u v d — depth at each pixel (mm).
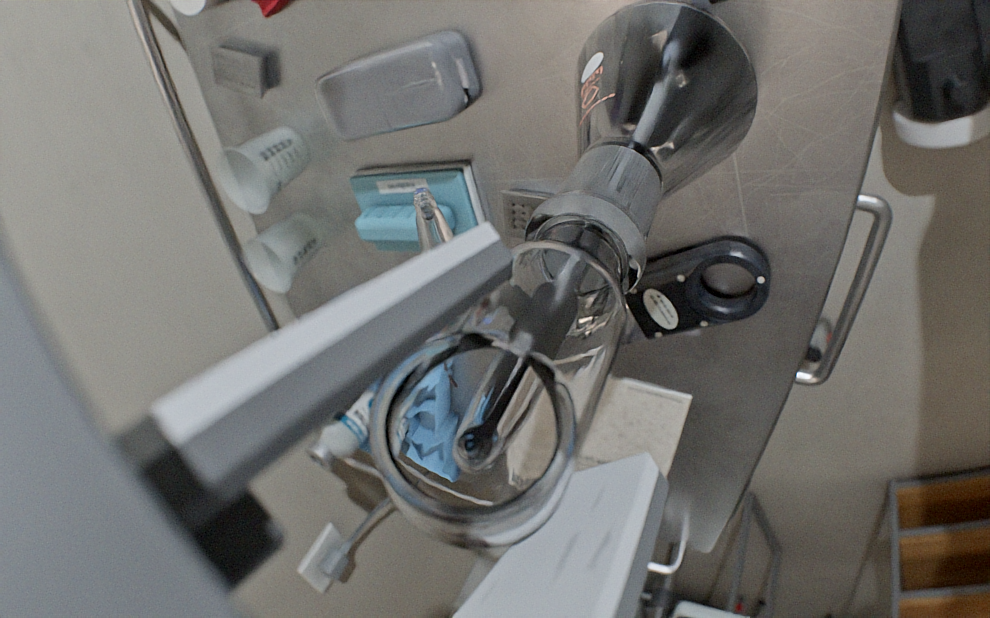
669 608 714
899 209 961
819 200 224
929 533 1220
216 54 310
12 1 224
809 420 1464
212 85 347
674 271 267
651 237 282
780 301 269
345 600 745
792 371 295
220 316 461
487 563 1284
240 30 302
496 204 314
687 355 326
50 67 265
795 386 1409
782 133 213
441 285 63
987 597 951
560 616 58
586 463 454
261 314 459
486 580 77
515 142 280
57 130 283
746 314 265
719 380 327
